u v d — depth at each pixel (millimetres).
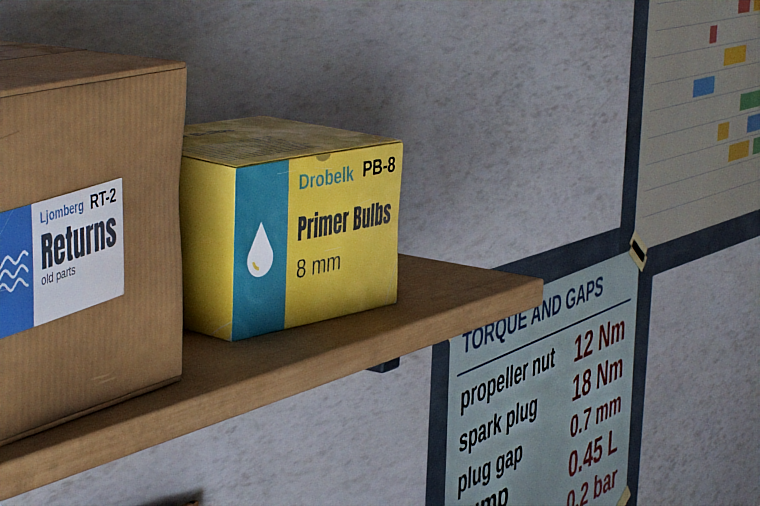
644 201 2378
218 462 1781
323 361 1412
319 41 1808
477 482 2158
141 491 1700
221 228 1422
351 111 1865
